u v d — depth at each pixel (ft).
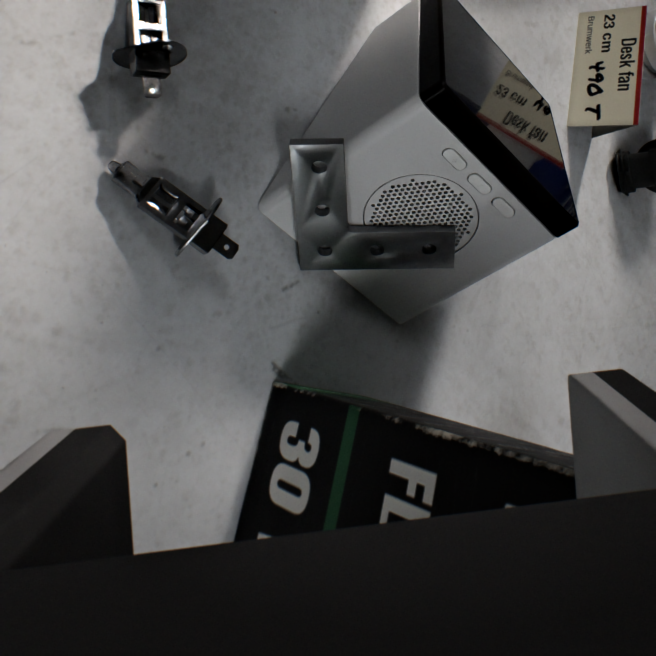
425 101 0.874
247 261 0.948
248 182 0.965
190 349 0.885
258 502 0.873
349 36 1.103
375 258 0.979
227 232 0.937
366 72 1.029
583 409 0.311
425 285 1.029
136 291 0.856
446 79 0.877
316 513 0.794
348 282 1.027
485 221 0.968
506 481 0.635
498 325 1.205
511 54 1.323
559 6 1.430
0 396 0.757
